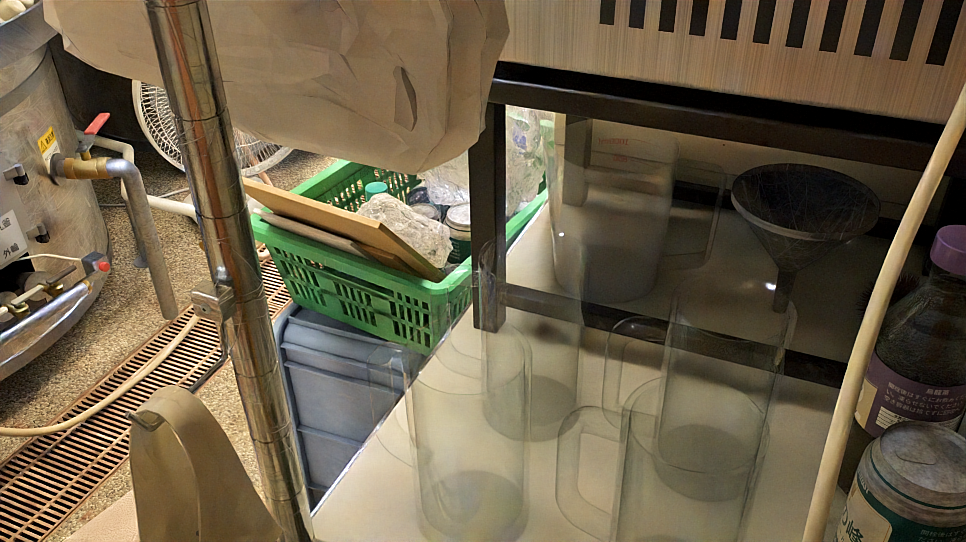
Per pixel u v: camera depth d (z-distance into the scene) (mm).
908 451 481
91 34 471
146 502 445
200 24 361
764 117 563
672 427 667
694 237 893
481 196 689
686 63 561
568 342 755
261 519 479
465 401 695
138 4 452
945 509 459
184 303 1981
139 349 1846
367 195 1149
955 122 397
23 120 1565
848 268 843
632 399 694
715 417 676
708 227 909
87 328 1909
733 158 889
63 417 1680
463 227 1073
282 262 1103
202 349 1845
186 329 1853
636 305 798
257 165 2088
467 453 648
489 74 449
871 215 714
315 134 489
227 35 443
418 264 965
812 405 685
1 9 1439
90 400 1728
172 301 1862
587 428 668
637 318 707
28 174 1588
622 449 649
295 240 1027
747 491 614
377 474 632
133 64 488
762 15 525
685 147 904
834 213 753
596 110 605
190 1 355
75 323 1925
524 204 1222
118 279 2065
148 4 354
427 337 1099
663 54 564
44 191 1638
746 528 587
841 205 750
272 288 2033
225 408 1691
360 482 626
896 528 475
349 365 1095
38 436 1637
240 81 478
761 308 791
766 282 825
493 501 610
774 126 560
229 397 1717
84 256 1789
